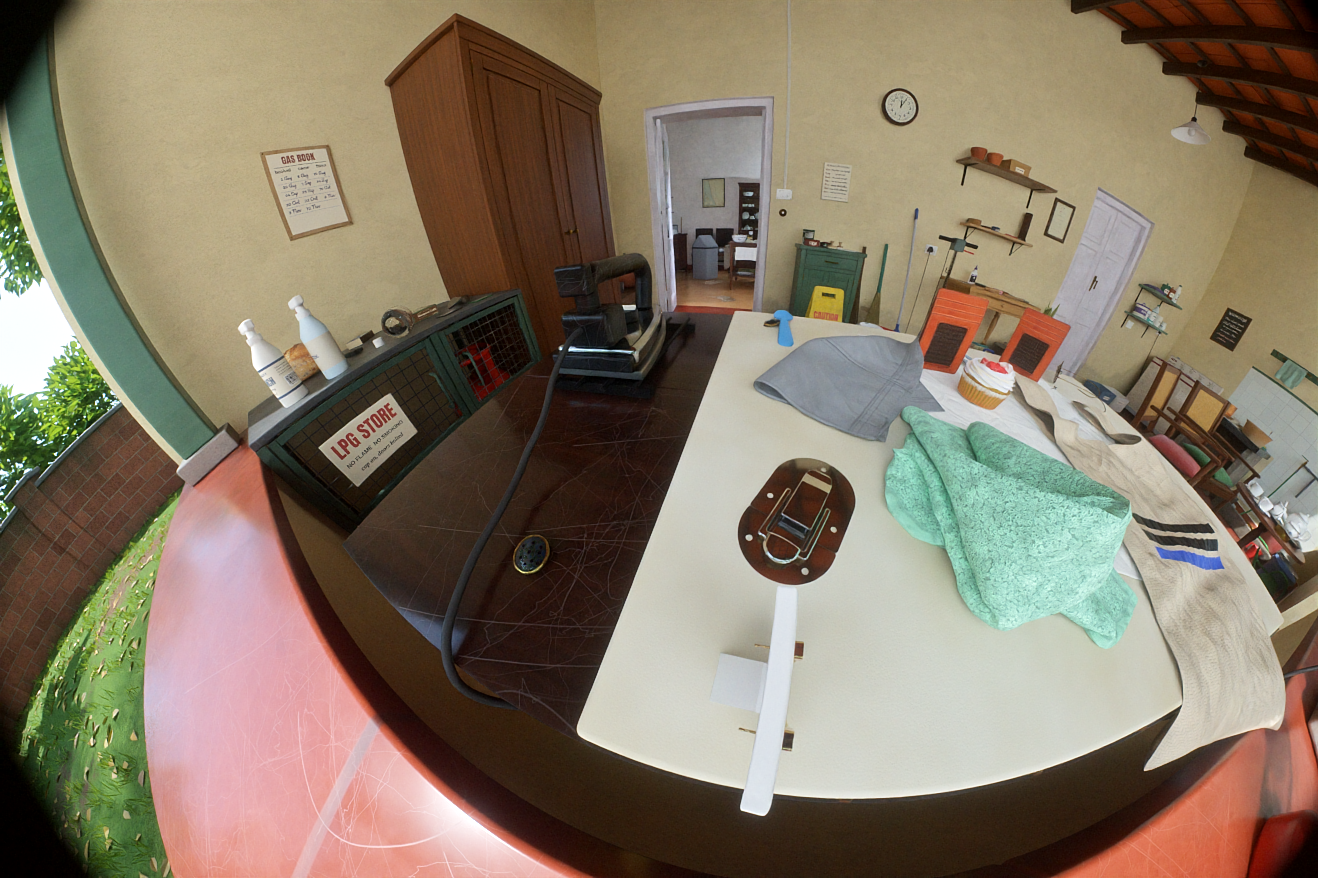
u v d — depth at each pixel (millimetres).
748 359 321
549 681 96
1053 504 59
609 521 172
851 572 124
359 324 663
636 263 301
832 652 95
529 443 191
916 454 153
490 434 247
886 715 68
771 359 320
